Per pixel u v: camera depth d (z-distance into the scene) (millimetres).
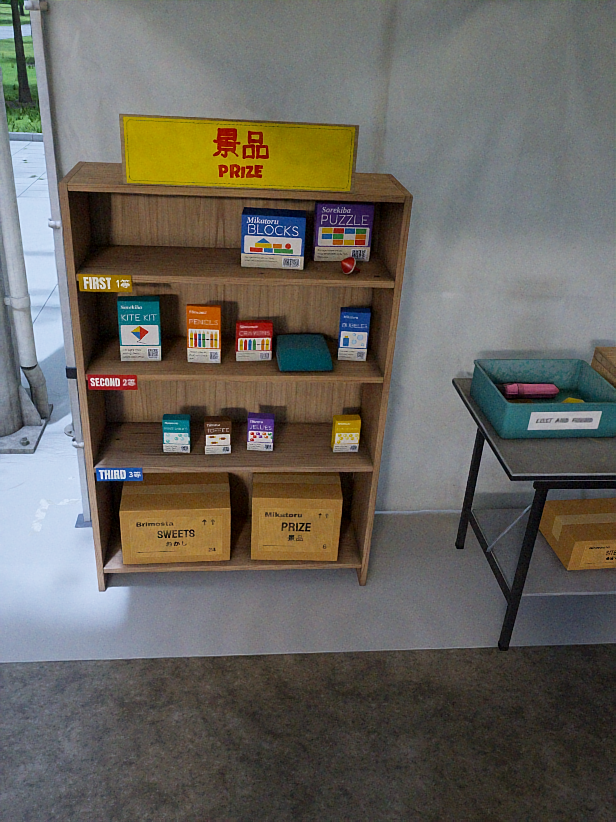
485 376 2274
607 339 2743
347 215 2168
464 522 2767
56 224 2298
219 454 2392
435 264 2555
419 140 2323
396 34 2185
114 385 2157
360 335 2283
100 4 2077
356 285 2084
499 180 2415
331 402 2583
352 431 2414
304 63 2199
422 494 2989
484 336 2695
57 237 2320
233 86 2212
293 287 2371
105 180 1930
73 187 1886
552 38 2234
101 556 2445
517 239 2524
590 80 2335
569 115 2349
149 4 2098
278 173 1921
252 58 2176
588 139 2420
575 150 2413
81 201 2070
